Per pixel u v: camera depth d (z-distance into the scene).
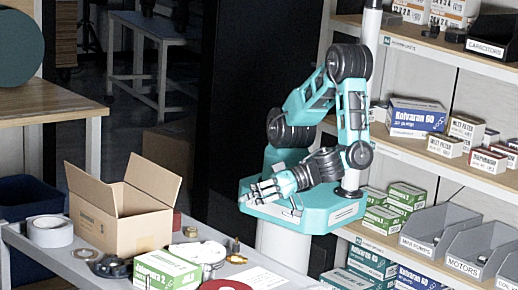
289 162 2.628
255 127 4.199
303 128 2.600
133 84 6.620
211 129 4.427
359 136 2.291
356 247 3.842
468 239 3.397
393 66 3.739
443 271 3.290
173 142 5.102
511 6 3.374
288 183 2.228
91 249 2.247
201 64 4.443
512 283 3.160
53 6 3.547
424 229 3.551
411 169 3.854
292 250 2.739
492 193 3.075
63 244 2.242
